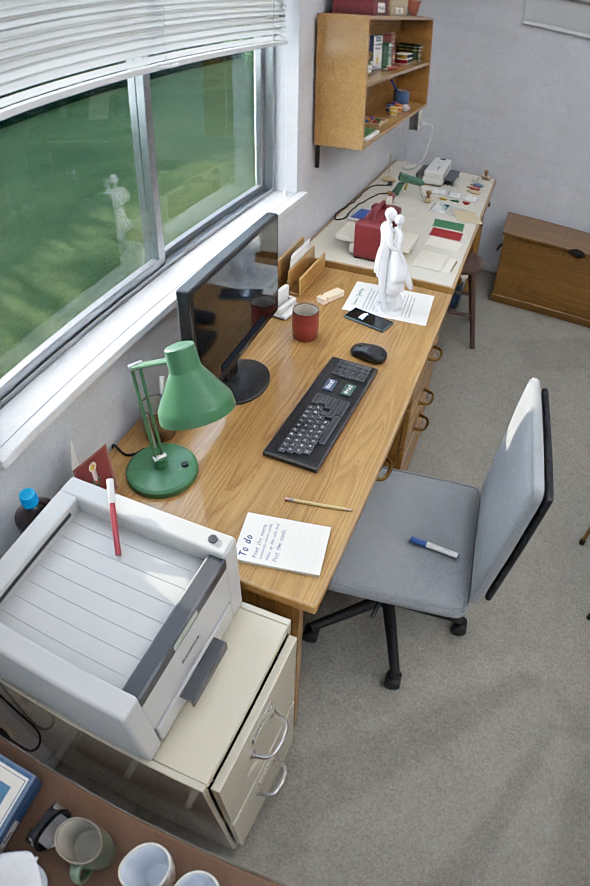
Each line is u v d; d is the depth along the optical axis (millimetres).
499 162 3334
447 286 2041
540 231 3253
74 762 1363
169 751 916
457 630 1843
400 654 1822
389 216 1709
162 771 887
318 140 2035
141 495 1309
